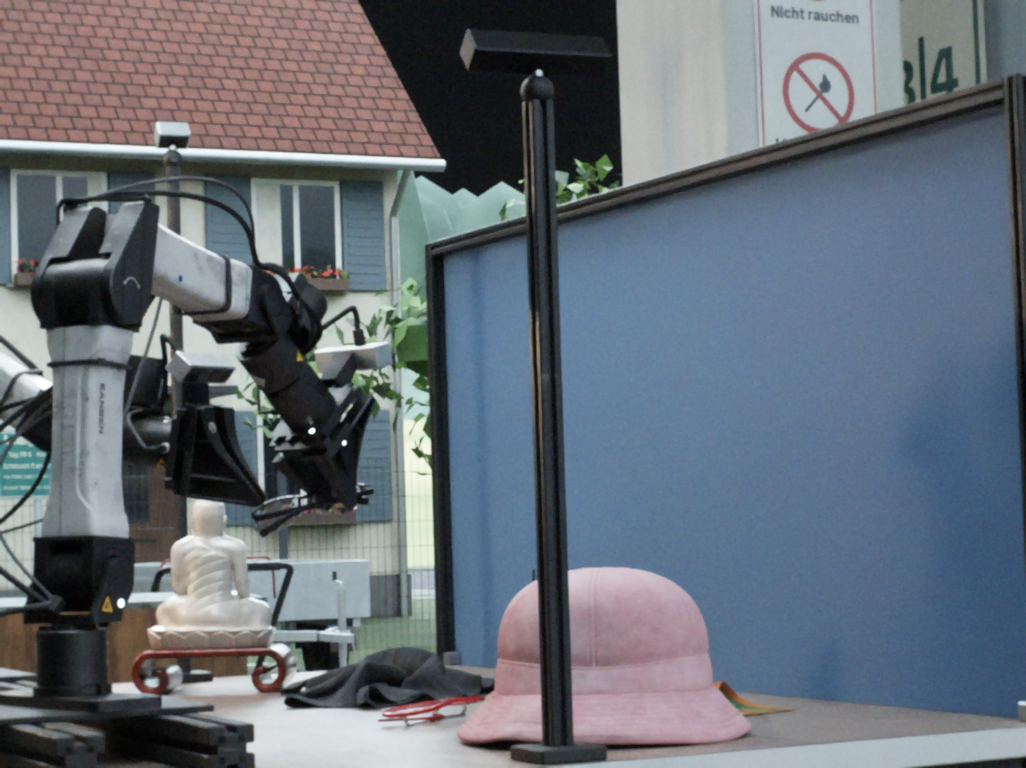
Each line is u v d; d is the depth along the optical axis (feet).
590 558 9.610
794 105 10.539
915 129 7.613
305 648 52.822
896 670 7.713
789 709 7.695
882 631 7.783
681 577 8.956
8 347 8.688
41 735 6.153
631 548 9.304
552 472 6.386
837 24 10.672
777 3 10.535
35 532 54.281
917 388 7.607
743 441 8.556
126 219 7.055
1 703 6.961
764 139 10.457
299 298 7.813
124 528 6.962
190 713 6.681
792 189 8.262
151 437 8.278
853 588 7.933
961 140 7.395
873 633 7.829
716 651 8.728
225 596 9.410
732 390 8.623
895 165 7.712
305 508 8.030
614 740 6.574
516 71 6.432
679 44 10.742
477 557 10.569
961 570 7.401
